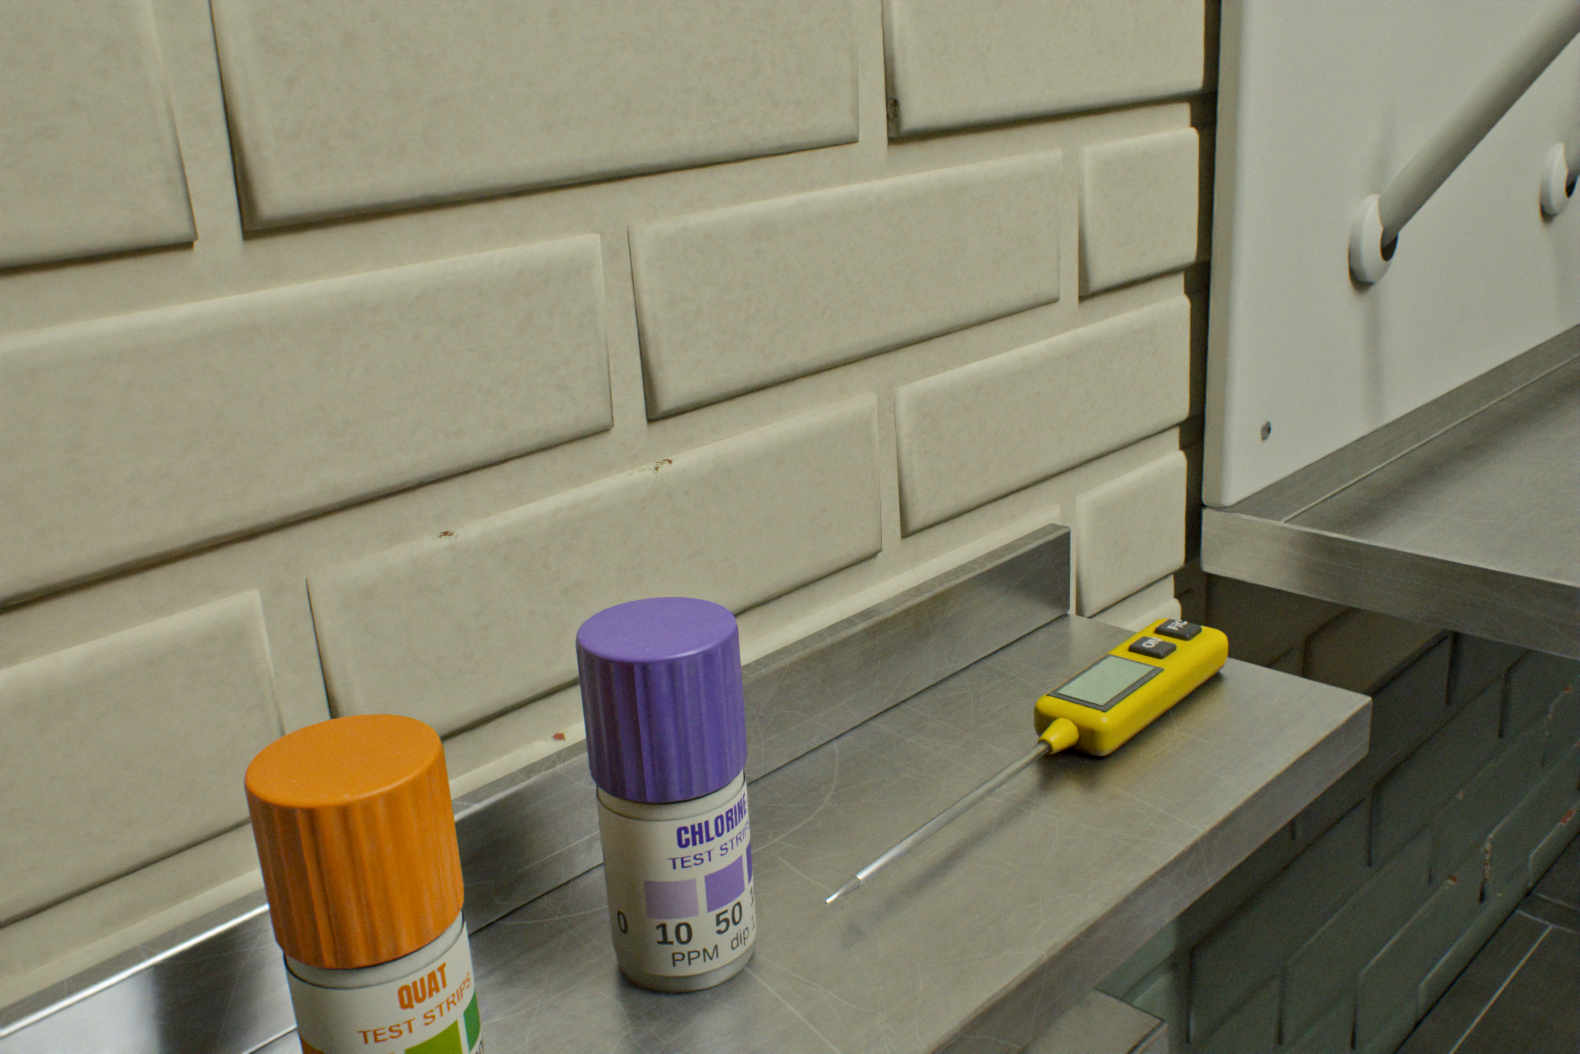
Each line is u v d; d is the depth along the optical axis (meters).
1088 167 0.539
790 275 0.438
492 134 0.355
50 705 0.306
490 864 0.378
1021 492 0.555
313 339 0.332
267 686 0.342
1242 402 0.615
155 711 0.323
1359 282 0.675
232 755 0.339
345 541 0.353
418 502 0.365
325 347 0.334
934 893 0.385
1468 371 0.795
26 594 0.299
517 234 0.371
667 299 0.405
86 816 0.317
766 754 0.447
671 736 0.327
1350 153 0.642
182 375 0.312
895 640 0.482
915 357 0.494
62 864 0.316
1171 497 0.630
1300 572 0.609
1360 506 0.705
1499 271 0.800
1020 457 0.544
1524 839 1.129
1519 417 0.833
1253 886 0.785
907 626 0.486
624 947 0.352
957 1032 0.334
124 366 0.303
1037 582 0.537
